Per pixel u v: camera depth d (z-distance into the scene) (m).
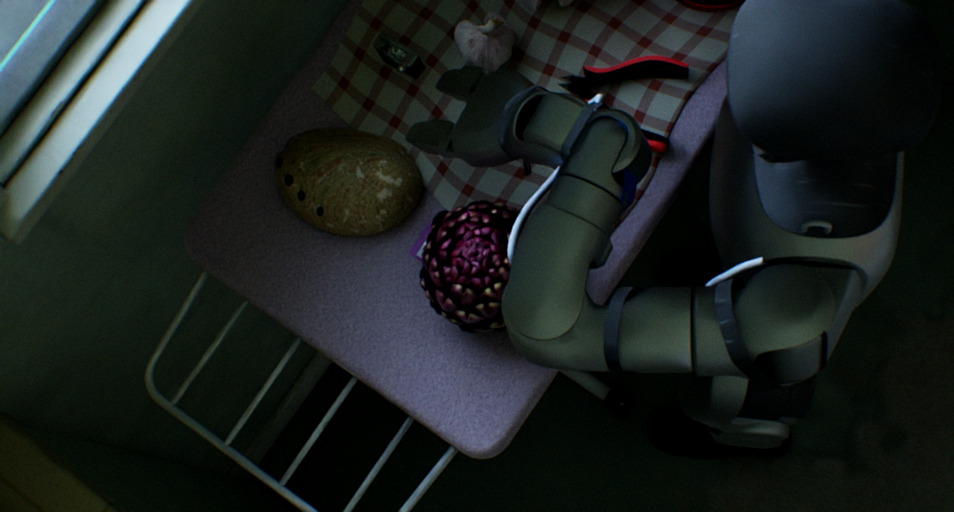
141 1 1.237
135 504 1.497
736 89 0.957
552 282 1.123
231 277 1.410
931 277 2.198
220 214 1.425
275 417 2.204
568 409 2.222
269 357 2.050
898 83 0.927
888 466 2.146
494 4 1.437
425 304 1.380
